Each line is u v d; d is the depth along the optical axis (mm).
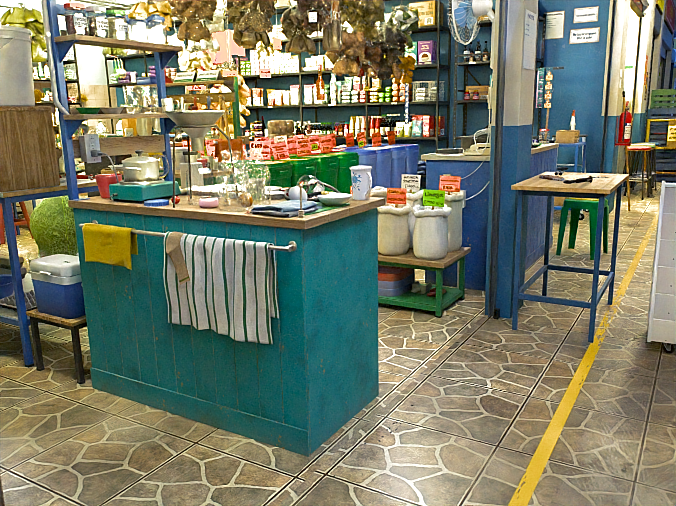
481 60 7446
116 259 2373
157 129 4970
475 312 3655
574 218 5205
